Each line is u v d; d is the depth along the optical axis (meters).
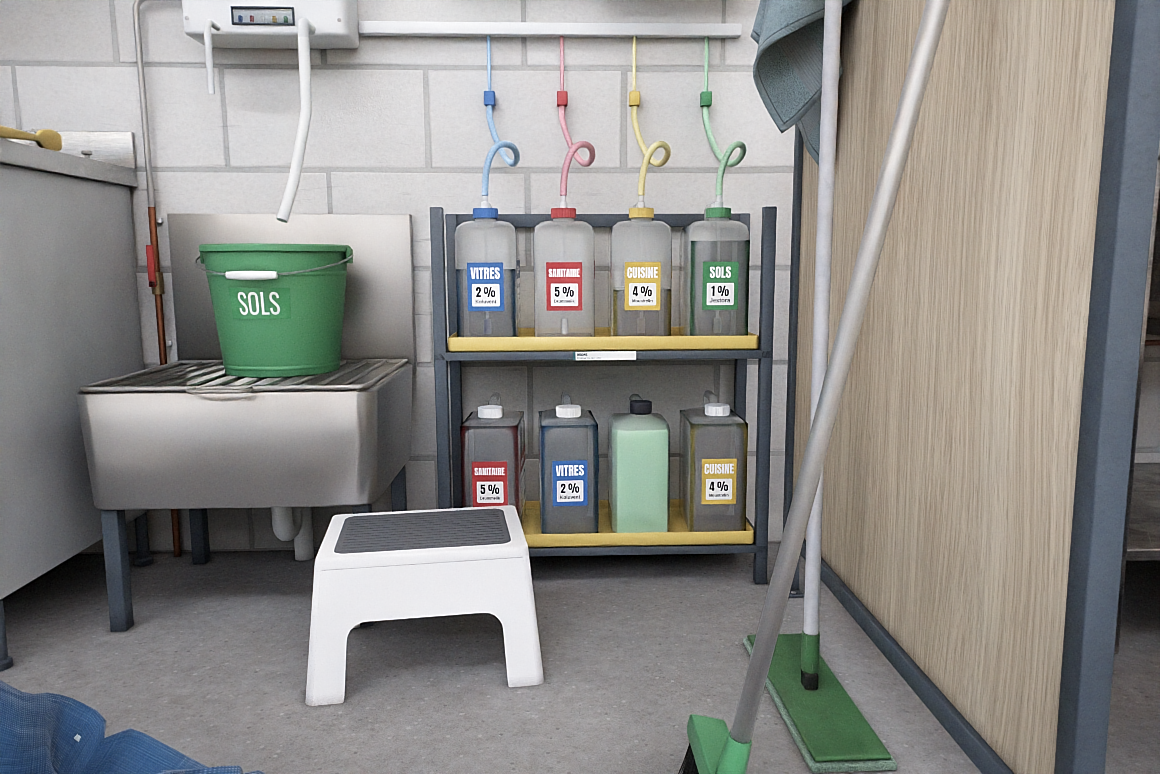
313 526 2.060
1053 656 0.832
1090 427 0.754
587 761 1.188
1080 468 0.769
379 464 1.617
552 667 1.463
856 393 1.371
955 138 1.025
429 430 2.037
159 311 1.944
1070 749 0.791
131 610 1.636
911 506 1.161
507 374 2.025
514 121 1.943
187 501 1.570
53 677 1.442
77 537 1.695
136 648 1.547
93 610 1.717
